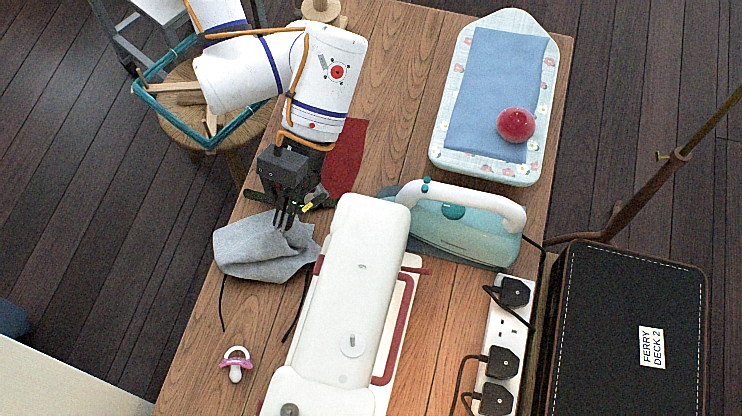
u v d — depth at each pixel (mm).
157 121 2110
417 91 1260
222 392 999
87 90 2163
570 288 1214
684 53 2260
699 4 2363
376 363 937
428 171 1179
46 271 1873
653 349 1164
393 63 1290
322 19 1241
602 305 1200
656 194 2008
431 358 1025
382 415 907
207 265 1886
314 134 950
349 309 767
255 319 1051
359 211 826
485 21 1246
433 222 1055
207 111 1558
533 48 1214
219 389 1001
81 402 807
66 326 1801
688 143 1315
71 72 2195
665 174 1415
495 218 1046
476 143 1118
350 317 763
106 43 2253
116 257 1899
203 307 1059
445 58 1297
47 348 1773
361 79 1272
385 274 790
